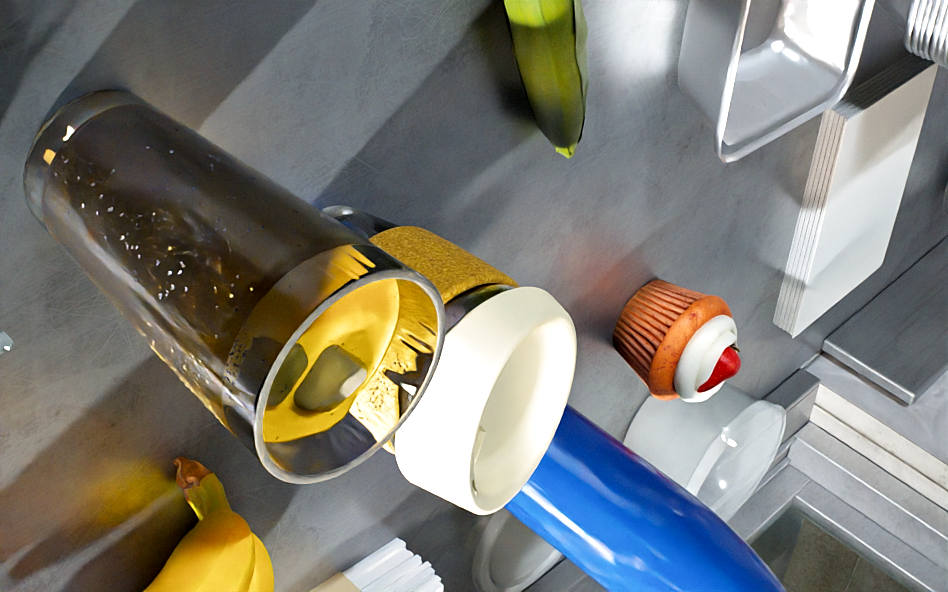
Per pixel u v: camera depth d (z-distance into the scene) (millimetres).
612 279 766
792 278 963
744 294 928
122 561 562
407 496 719
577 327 764
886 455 1074
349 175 545
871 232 1003
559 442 682
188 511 580
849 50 741
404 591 704
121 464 530
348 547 700
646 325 780
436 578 711
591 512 657
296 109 502
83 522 530
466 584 834
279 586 669
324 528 672
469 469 461
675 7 665
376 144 548
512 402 508
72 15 403
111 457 524
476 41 561
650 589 636
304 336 362
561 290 728
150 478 549
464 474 461
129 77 434
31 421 480
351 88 519
